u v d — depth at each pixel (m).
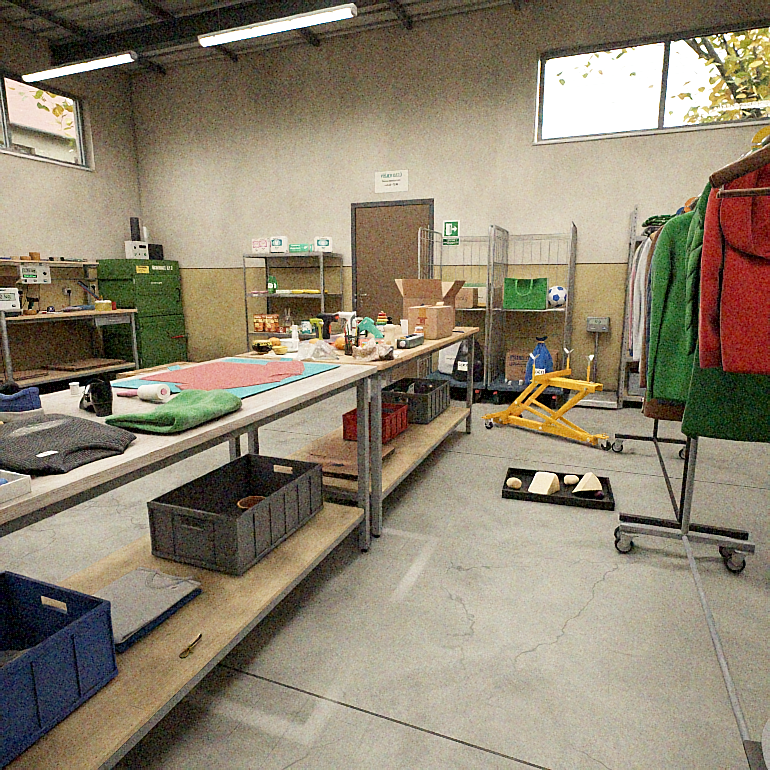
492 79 5.561
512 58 5.456
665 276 1.793
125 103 7.206
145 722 1.261
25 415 1.389
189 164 7.132
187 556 1.924
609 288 5.494
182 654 1.466
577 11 5.172
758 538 2.570
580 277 5.578
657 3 4.926
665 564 2.337
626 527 2.402
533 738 1.452
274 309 7.034
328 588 2.161
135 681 1.368
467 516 2.815
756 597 2.093
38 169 6.176
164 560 1.958
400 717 1.523
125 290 6.803
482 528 2.679
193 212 7.243
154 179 7.388
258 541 1.940
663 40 5.025
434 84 5.785
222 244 7.159
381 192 6.213
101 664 1.337
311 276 6.746
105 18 5.658
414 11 5.585
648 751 1.412
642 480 3.314
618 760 1.385
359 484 2.387
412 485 3.242
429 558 2.392
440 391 4.053
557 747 1.424
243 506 2.238
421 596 2.105
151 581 1.771
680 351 1.826
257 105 6.611
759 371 1.281
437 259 6.108
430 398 3.822
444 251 6.062
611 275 5.466
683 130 5.005
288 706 1.563
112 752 1.176
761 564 2.335
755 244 1.249
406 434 3.548
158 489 3.188
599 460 3.682
